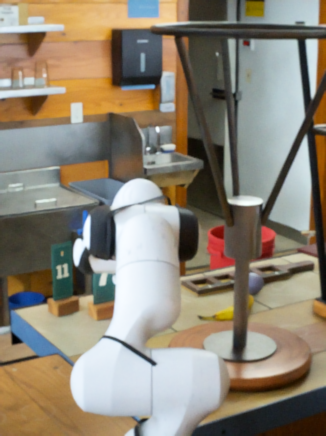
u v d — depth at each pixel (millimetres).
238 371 1810
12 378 1848
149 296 1373
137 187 1631
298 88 6239
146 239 1426
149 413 1330
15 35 4674
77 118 4989
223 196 1783
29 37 4720
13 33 4665
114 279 2105
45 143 4919
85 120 5028
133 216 1535
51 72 4841
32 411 1700
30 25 4434
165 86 5153
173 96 5200
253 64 6667
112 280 2196
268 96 6560
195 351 1348
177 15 5181
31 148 4880
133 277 1396
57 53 4832
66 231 4521
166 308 1377
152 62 5024
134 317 1356
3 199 4652
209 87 7054
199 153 7323
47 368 1897
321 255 2189
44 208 4437
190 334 2006
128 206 1562
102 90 5040
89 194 4784
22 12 4391
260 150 6746
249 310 2251
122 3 4974
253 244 1830
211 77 7009
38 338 2089
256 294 2369
